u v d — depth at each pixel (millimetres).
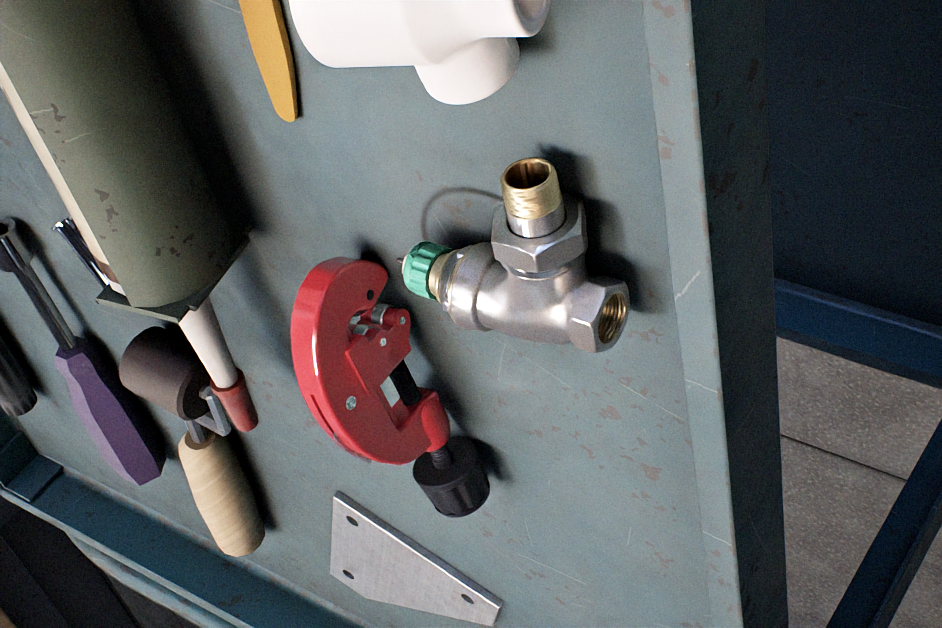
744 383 395
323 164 484
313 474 695
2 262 678
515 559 625
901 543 777
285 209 522
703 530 439
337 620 819
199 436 697
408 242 488
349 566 745
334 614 821
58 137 461
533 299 417
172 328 667
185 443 701
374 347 506
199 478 710
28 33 431
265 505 768
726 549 439
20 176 643
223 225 525
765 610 487
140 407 769
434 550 673
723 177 335
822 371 1744
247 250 564
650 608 581
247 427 605
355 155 468
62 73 443
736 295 367
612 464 514
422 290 455
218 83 486
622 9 351
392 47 347
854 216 850
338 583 790
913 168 798
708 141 321
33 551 1609
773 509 457
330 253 526
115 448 762
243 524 750
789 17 773
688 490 496
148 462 777
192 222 504
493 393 529
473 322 442
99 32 443
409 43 344
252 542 768
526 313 424
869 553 776
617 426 493
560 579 612
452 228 465
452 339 518
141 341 652
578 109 387
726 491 415
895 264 859
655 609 579
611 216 411
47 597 1596
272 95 464
